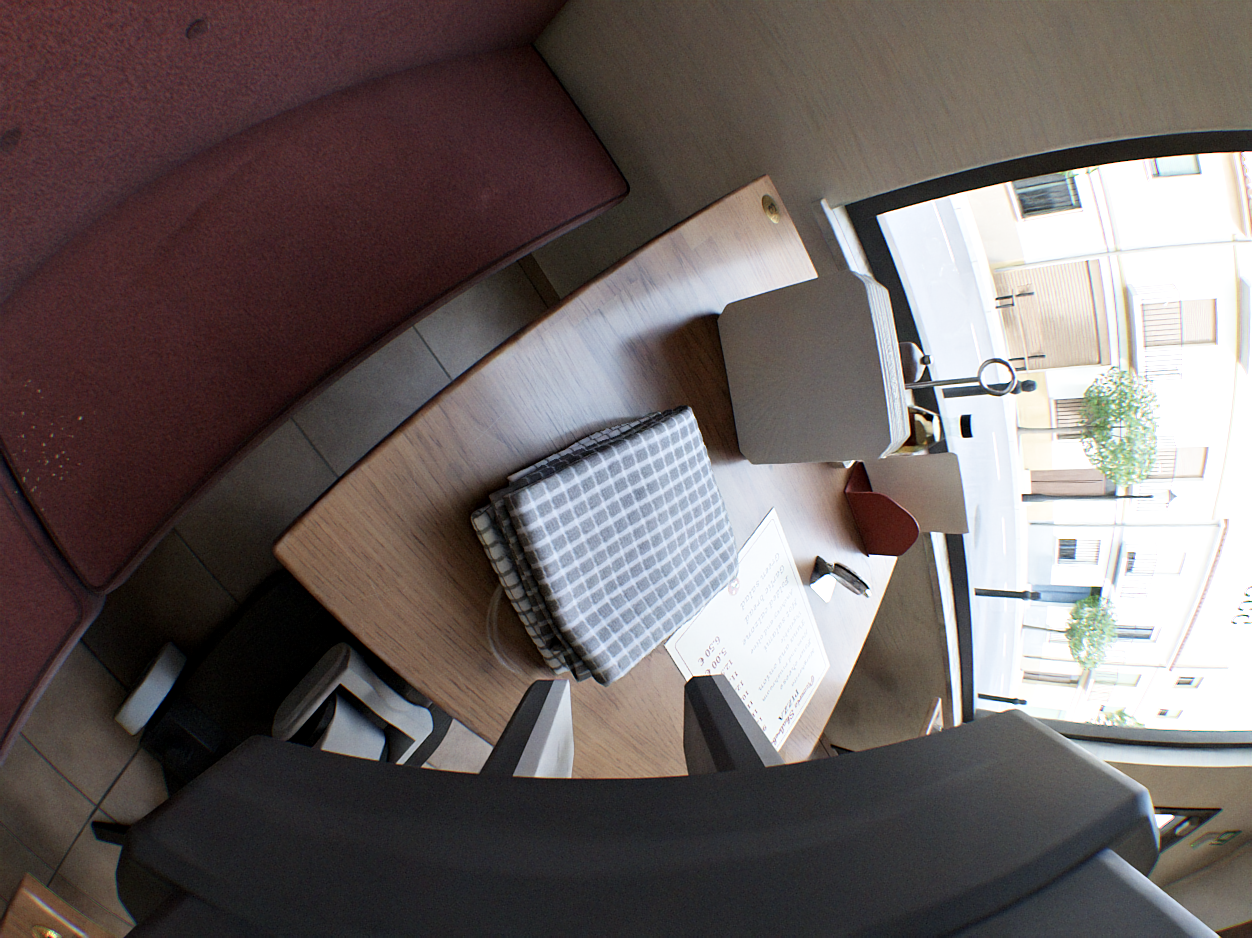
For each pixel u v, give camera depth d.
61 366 0.281
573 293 0.380
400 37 0.447
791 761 0.589
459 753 1.028
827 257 0.758
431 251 0.584
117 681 0.543
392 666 0.279
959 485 0.596
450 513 0.310
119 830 0.432
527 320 1.190
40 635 0.245
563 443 0.368
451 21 0.478
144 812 0.508
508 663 0.332
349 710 0.625
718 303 0.491
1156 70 0.195
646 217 0.924
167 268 0.363
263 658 0.644
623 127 0.796
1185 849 0.756
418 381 1.012
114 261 0.314
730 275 0.508
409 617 0.288
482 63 0.611
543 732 0.073
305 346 0.485
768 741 0.065
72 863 0.311
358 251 0.520
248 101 0.357
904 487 0.666
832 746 2.264
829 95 0.555
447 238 0.598
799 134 0.631
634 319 0.416
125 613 0.580
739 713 0.078
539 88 0.684
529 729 0.074
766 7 0.495
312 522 0.252
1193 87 0.163
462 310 1.078
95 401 0.316
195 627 0.680
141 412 0.356
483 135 0.623
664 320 0.439
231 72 0.292
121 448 0.340
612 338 0.400
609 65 0.707
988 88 0.400
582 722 0.371
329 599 0.256
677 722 0.441
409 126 0.547
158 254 0.353
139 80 0.194
